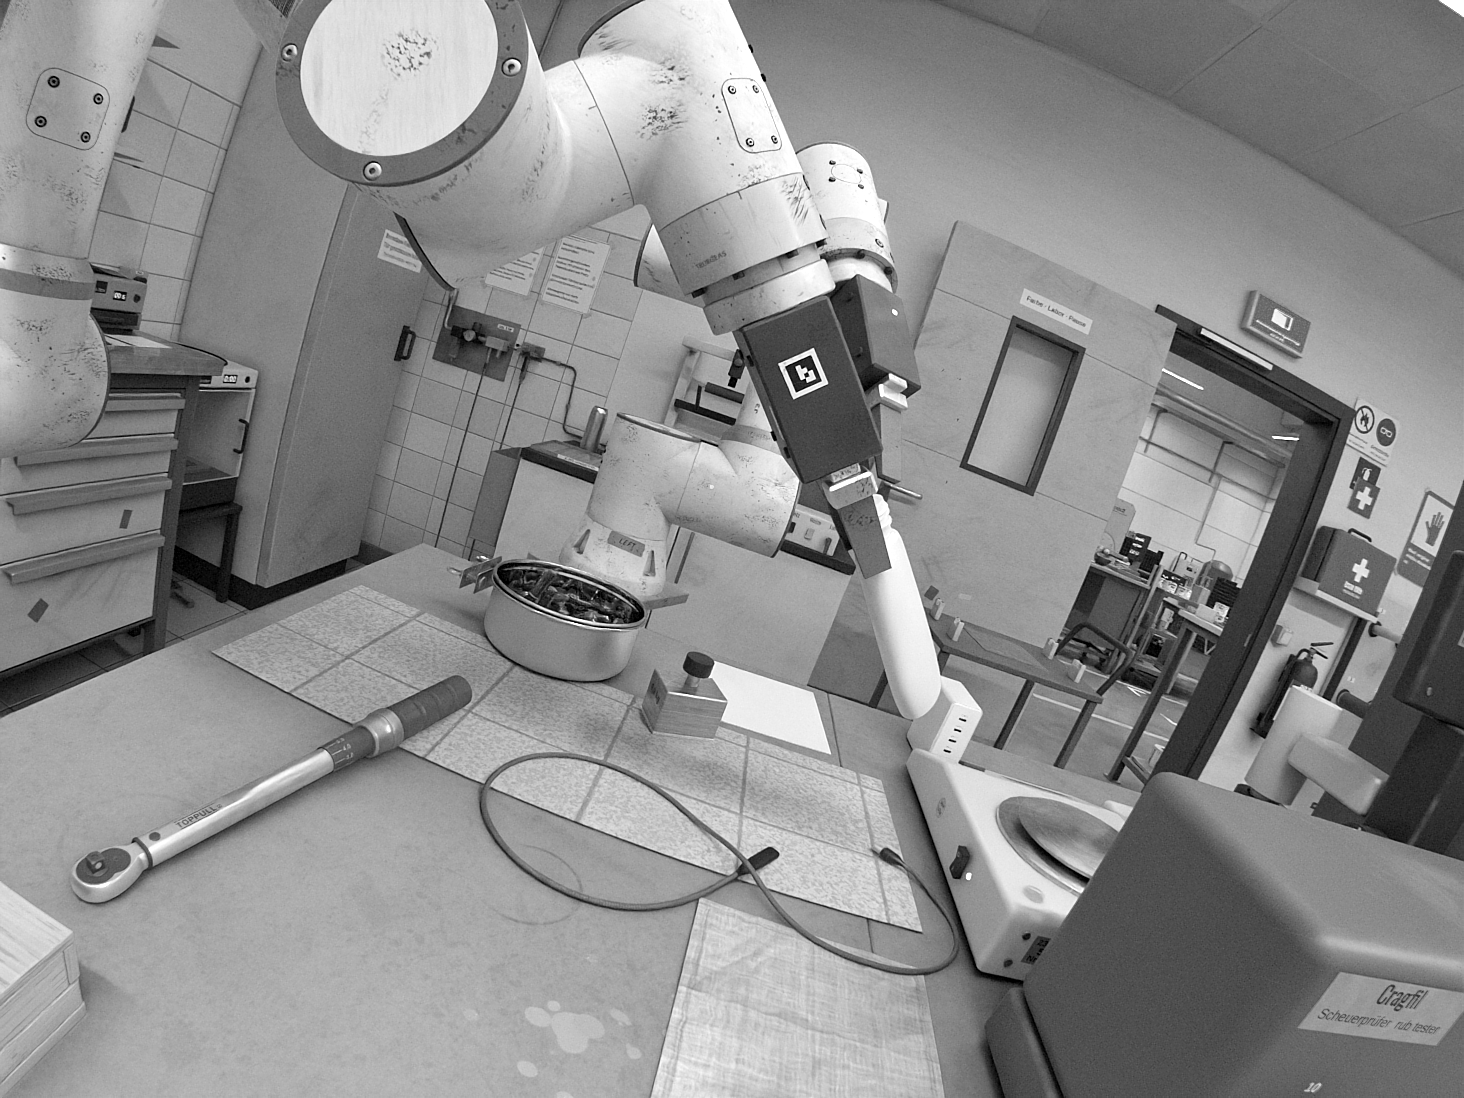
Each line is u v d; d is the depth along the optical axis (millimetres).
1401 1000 161
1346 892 199
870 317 425
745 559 2112
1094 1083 231
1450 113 1403
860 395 322
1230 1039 180
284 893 289
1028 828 463
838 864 476
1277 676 2499
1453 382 2174
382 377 2427
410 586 709
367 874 325
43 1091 153
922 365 2331
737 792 535
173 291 1919
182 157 1729
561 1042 268
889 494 2422
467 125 175
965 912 428
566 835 419
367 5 164
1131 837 287
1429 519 2284
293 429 2013
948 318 2295
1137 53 2005
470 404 2719
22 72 266
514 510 2173
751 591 2127
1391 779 386
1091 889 300
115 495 1283
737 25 283
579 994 300
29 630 1153
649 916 371
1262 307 2232
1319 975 165
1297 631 2457
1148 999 228
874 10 2276
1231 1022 183
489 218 243
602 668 630
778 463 869
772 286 306
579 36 2421
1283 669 2488
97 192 340
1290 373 2286
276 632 514
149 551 1476
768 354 316
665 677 604
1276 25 1523
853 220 466
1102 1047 238
